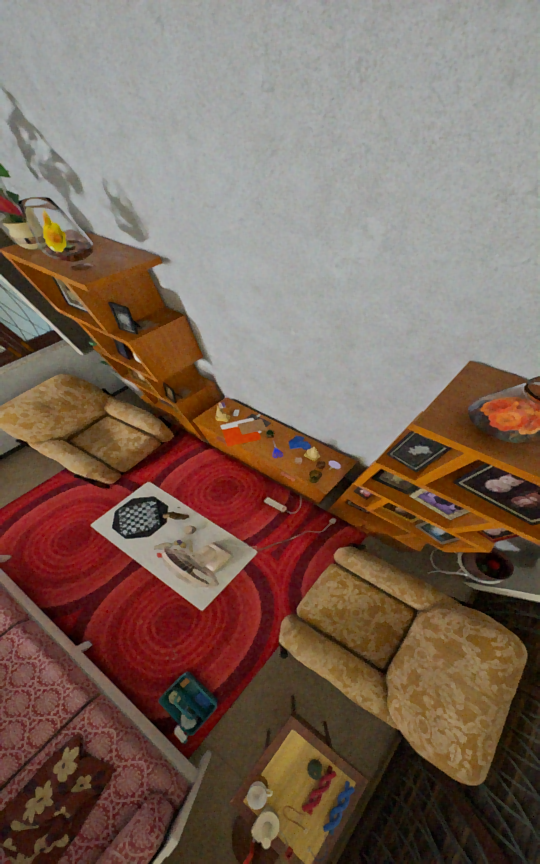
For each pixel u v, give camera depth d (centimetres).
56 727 151.9
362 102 60.7
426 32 49.6
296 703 186.5
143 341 166.0
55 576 228.9
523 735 128.8
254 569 232.1
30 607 196.7
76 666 174.2
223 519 255.7
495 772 124.7
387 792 157.7
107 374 314.4
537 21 43.7
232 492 270.5
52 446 246.7
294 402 197.4
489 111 53.0
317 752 138.6
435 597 182.5
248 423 237.7
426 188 66.8
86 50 81.2
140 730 160.3
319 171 75.4
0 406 232.2
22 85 102.1
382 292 94.4
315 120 67.3
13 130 123.3
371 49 54.3
